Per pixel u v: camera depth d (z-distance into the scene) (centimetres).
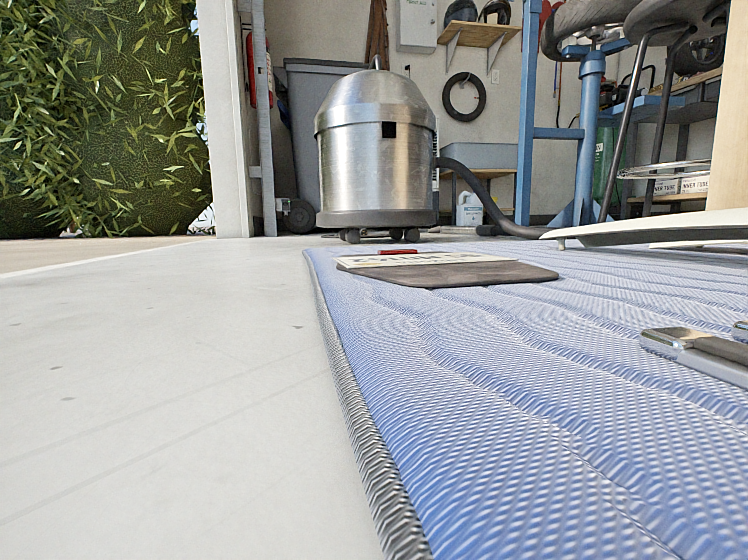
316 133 107.6
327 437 9.9
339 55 289.1
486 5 283.7
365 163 90.8
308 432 10.1
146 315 23.9
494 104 319.8
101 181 209.4
